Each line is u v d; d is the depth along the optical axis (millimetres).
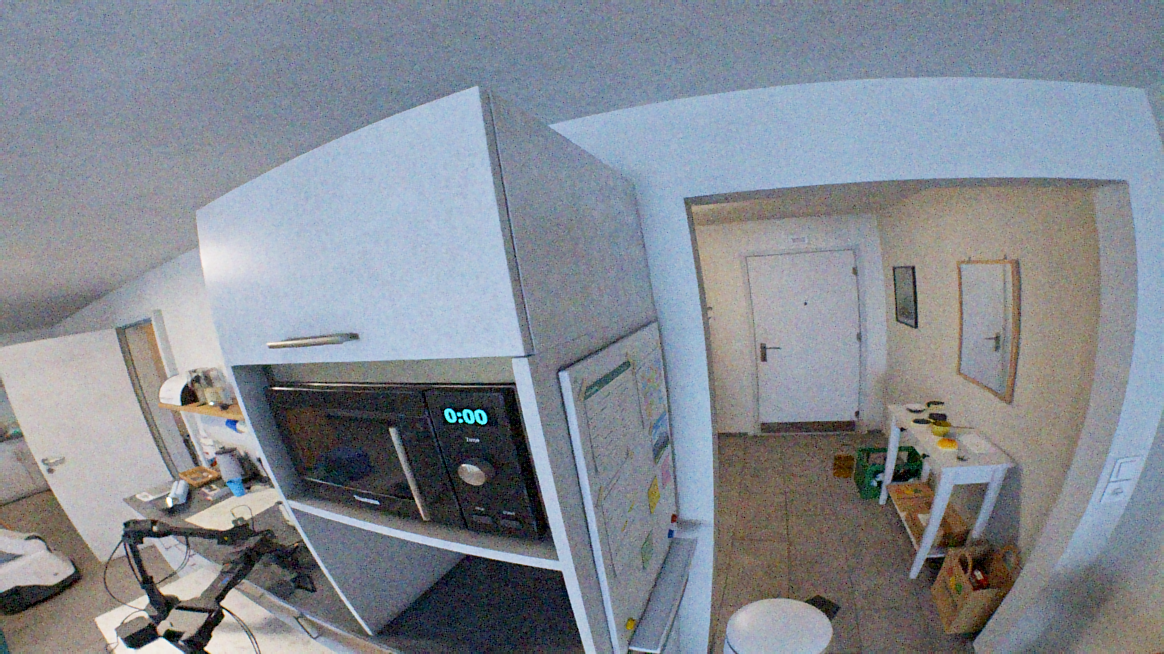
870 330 3166
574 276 560
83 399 2024
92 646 1073
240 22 345
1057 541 752
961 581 1148
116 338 2242
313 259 508
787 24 492
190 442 2616
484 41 533
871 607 1403
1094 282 810
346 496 670
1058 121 528
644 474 765
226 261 590
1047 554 776
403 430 564
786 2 426
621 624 611
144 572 797
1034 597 752
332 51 482
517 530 542
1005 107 574
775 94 760
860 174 752
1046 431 1078
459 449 536
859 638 1236
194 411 1610
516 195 432
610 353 628
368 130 430
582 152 632
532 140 474
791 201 2363
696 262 968
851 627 1314
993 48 442
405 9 411
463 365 539
